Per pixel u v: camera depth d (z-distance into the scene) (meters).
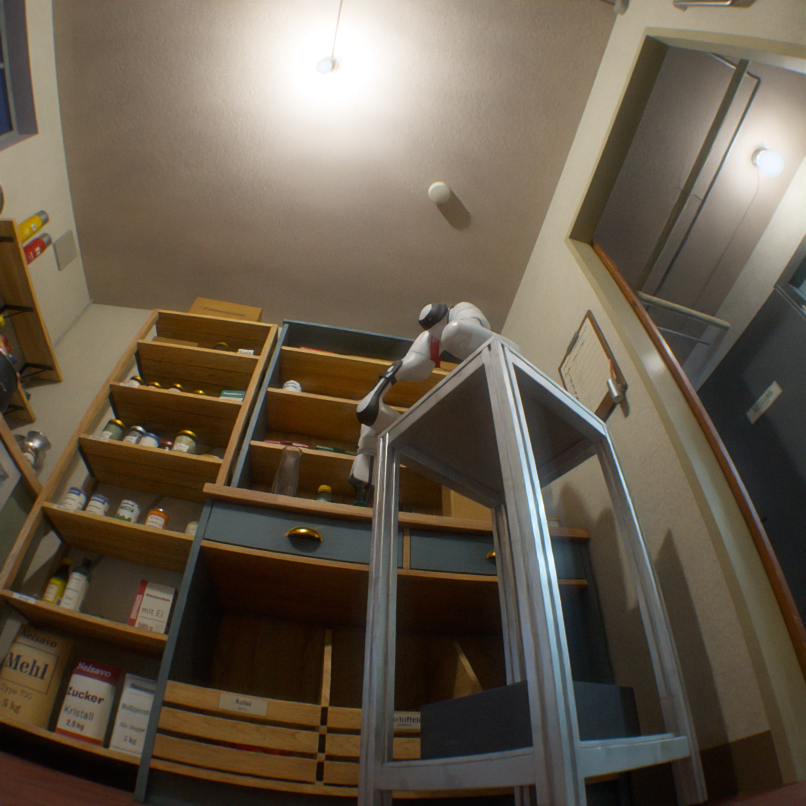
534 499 0.674
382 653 0.753
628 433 1.308
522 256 2.350
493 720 0.572
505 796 0.872
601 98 1.618
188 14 1.452
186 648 1.050
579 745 0.429
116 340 2.322
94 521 1.324
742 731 0.647
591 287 1.650
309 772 0.825
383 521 0.943
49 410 1.891
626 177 1.998
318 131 1.892
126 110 1.726
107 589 1.427
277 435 2.099
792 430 1.768
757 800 0.458
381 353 2.404
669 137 1.824
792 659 0.660
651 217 2.137
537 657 0.510
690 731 0.599
